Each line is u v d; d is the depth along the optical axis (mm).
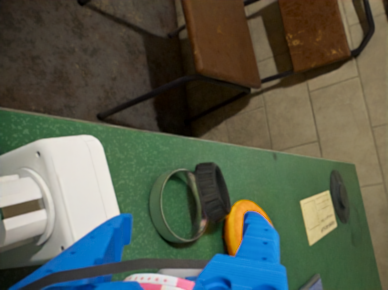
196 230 405
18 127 270
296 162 738
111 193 200
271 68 1482
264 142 1467
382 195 1216
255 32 1539
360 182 1257
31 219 169
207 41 1102
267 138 1461
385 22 1265
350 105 1300
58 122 299
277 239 122
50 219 175
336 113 1324
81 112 1178
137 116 1393
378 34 1273
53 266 95
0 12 1024
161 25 1662
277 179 641
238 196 515
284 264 588
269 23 1508
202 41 1076
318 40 1293
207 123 1625
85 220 182
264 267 82
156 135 398
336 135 1316
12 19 1050
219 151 500
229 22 1265
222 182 449
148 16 1595
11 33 1037
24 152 183
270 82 1479
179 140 430
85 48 1254
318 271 704
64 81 1151
